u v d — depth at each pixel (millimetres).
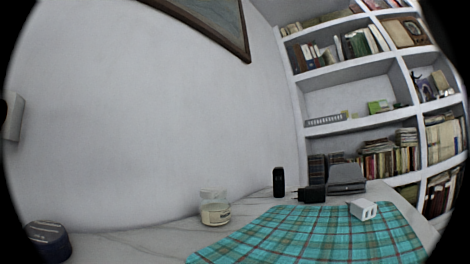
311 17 1060
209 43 434
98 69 170
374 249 60
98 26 154
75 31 111
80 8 100
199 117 357
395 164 514
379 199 164
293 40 1153
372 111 778
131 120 223
